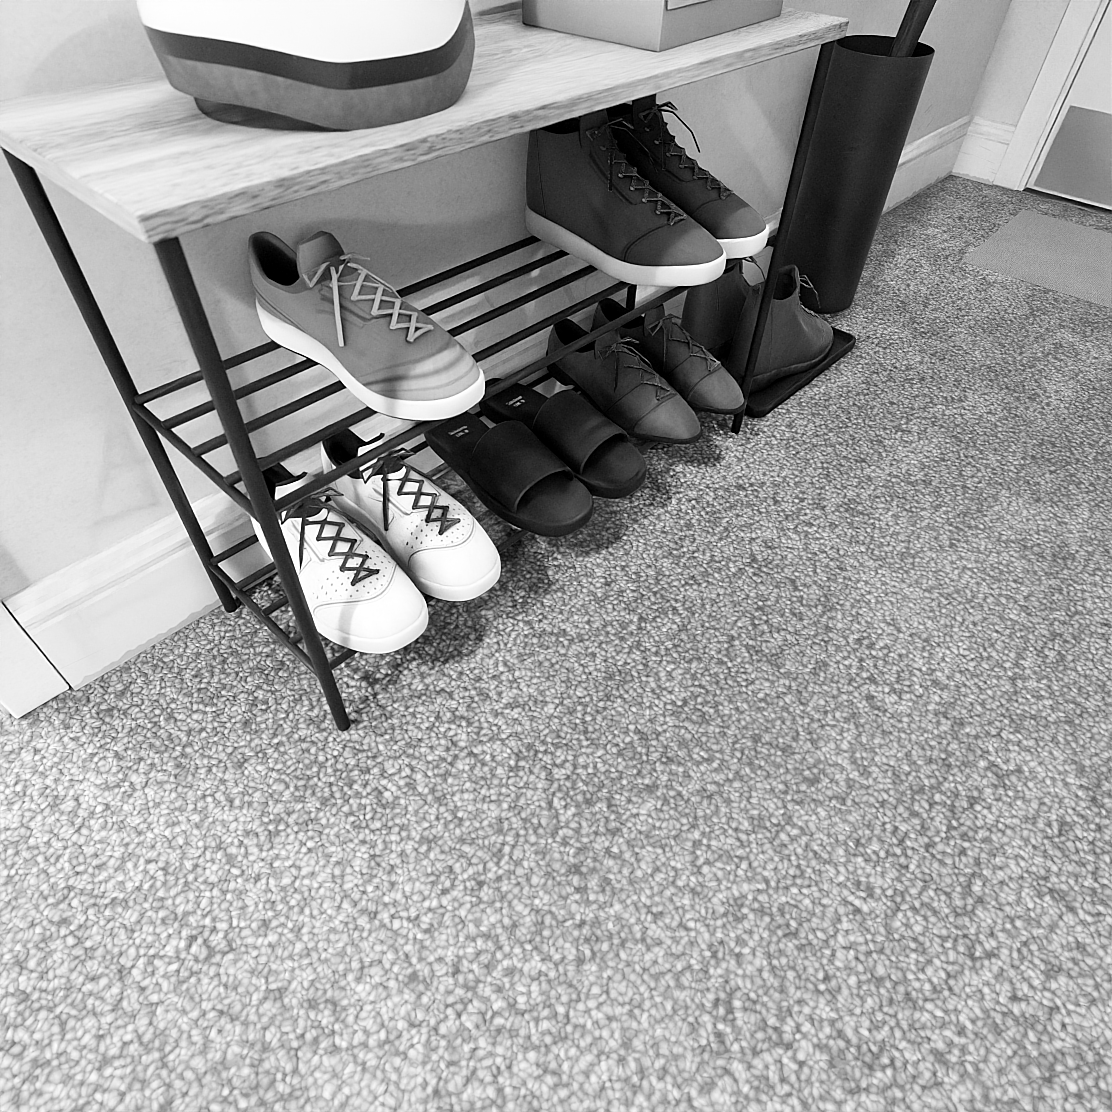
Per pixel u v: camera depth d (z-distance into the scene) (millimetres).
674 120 1156
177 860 728
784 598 988
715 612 968
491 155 930
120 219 428
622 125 934
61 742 814
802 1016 647
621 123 886
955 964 680
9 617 763
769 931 695
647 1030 637
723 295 1285
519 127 570
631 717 854
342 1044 624
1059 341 1491
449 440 1008
